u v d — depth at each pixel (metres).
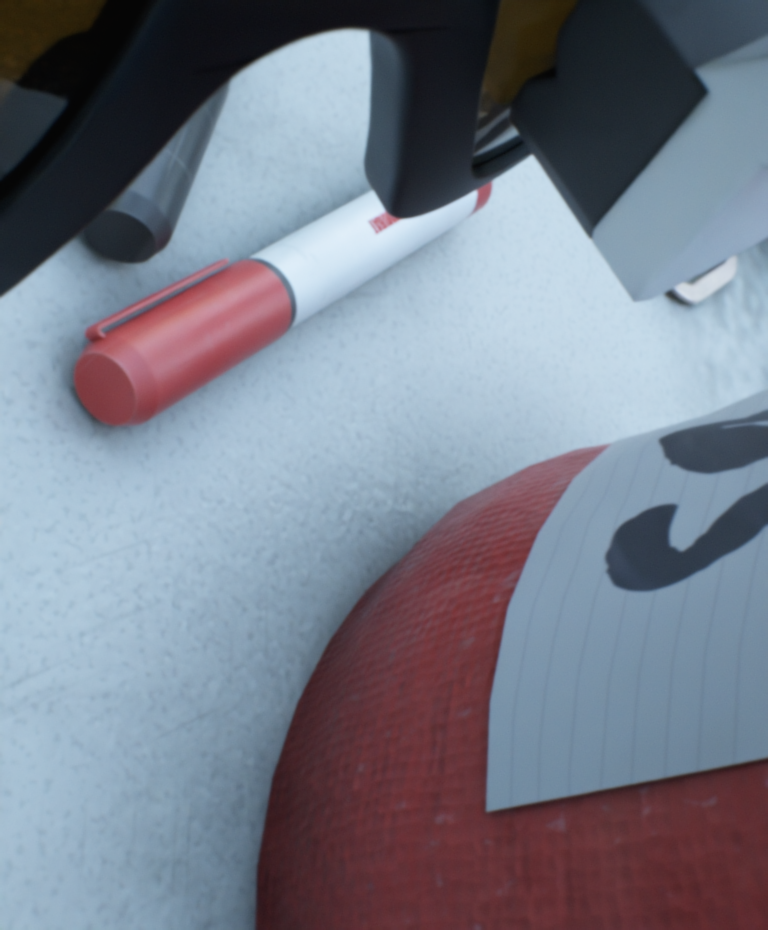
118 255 0.291
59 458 0.272
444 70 0.082
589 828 0.219
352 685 0.277
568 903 0.218
